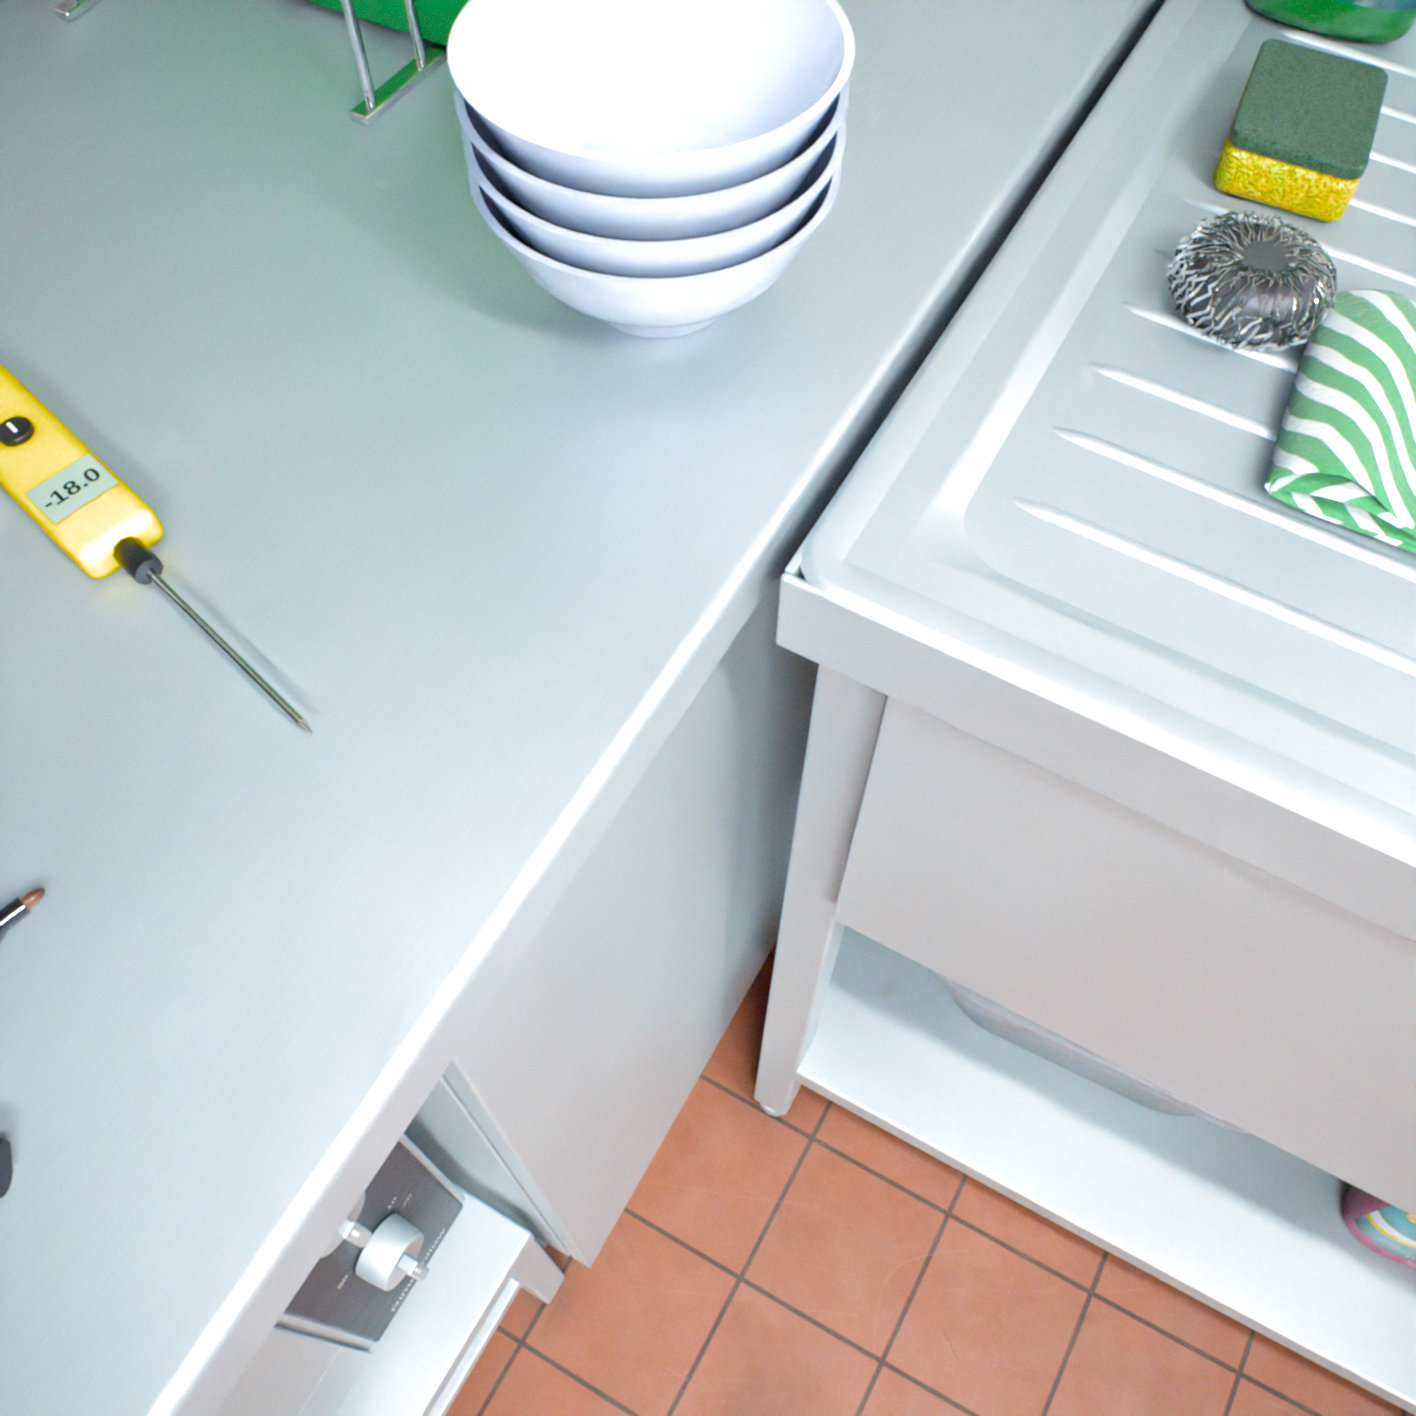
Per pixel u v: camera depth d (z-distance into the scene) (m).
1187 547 0.483
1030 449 0.509
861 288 0.548
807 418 0.506
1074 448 0.509
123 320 0.534
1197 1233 0.997
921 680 0.473
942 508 0.485
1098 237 0.570
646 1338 1.133
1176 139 0.619
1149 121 0.618
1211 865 0.480
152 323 0.533
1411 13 0.652
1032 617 0.457
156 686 0.437
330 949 0.387
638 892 0.637
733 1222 1.187
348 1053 0.370
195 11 0.663
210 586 0.460
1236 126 0.572
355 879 0.399
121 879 0.398
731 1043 1.277
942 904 0.627
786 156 0.440
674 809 0.628
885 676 0.483
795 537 0.508
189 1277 0.337
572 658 0.445
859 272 0.554
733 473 0.491
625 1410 1.101
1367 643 0.457
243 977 0.382
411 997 0.379
